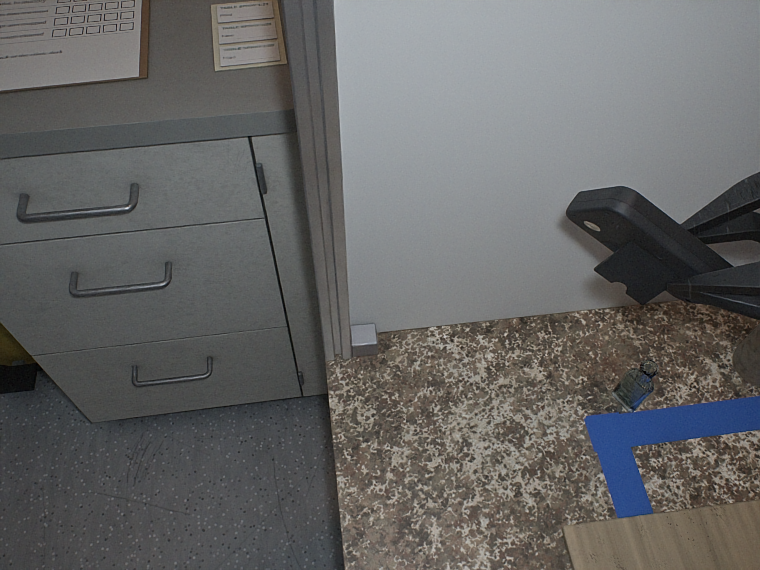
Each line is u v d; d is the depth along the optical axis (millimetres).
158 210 841
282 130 727
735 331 777
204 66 741
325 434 1441
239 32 772
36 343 1054
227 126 711
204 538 1317
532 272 706
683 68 498
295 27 392
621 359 754
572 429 706
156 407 1303
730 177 615
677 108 532
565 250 679
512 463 685
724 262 419
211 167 793
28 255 877
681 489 672
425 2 424
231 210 861
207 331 1097
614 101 516
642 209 402
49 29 769
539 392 730
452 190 579
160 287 910
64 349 1080
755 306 407
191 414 1462
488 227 630
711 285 404
